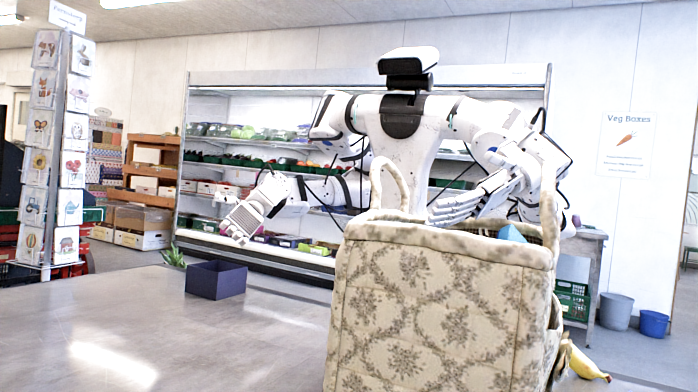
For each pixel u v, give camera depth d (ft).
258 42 19.466
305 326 2.910
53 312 2.688
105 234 17.322
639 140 13.006
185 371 2.110
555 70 14.082
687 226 28.951
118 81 23.649
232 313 3.015
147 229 16.261
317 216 16.275
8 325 2.426
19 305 2.745
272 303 3.339
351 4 15.490
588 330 10.677
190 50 21.312
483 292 1.526
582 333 11.871
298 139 15.314
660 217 12.753
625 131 13.169
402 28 16.446
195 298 3.262
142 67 22.822
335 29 17.731
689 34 12.545
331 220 16.007
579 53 13.786
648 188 12.899
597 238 10.561
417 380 1.625
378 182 2.206
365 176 4.495
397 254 1.663
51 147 26.319
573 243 10.981
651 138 12.874
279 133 15.751
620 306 12.365
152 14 18.821
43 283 3.238
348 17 16.766
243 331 2.704
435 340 1.592
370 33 17.032
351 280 1.749
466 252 1.547
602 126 13.440
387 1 14.911
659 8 12.877
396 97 3.482
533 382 1.475
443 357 1.584
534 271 1.476
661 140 12.784
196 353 2.322
